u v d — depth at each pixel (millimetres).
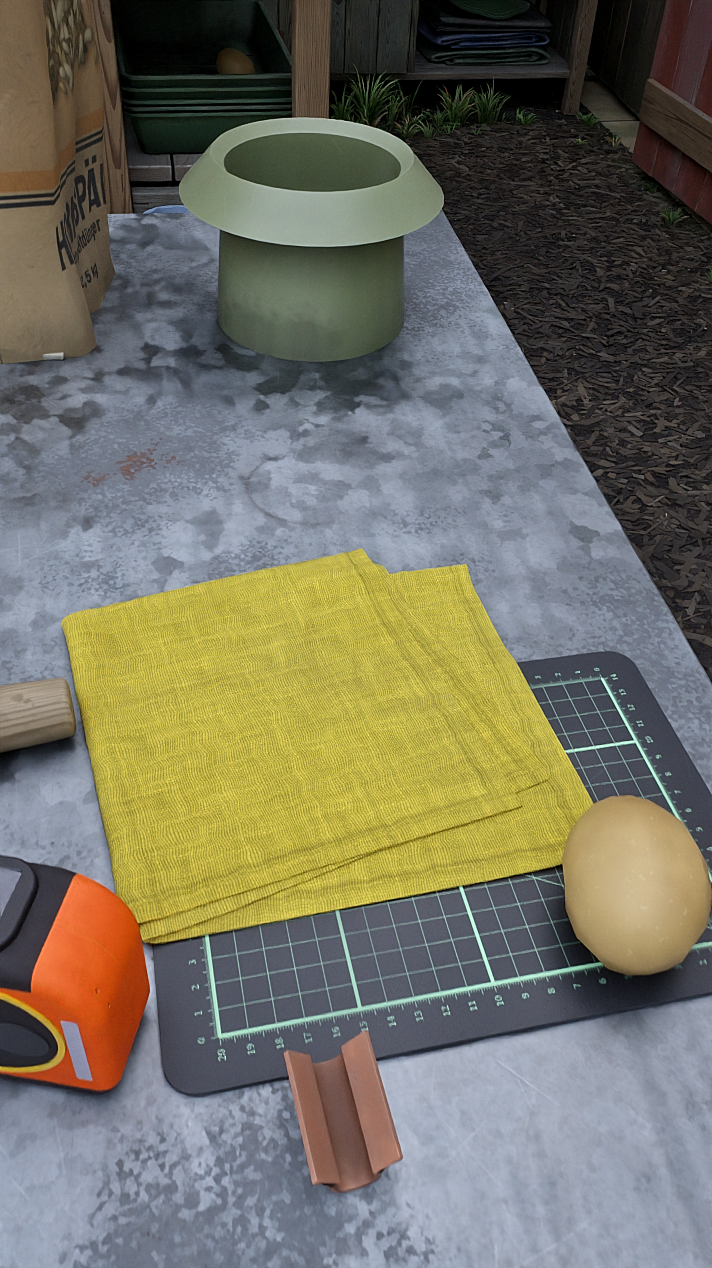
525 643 525
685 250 2682
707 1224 336
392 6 3114
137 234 855
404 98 3235
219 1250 324
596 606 548
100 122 716
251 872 412
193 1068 360
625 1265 326
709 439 2050
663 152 2883
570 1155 348
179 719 468
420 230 886
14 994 311
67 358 708
